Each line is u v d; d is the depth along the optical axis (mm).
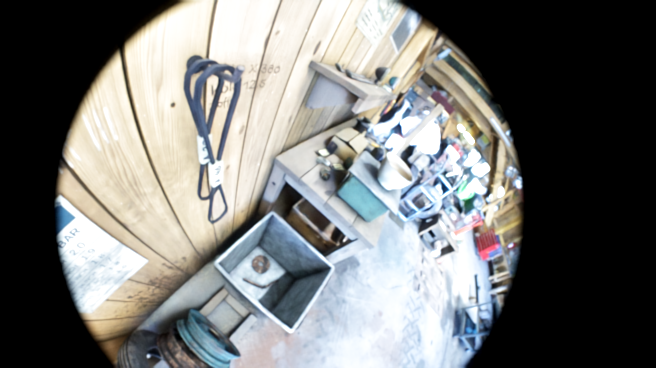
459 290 2149
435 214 2411
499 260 3301
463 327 1457
